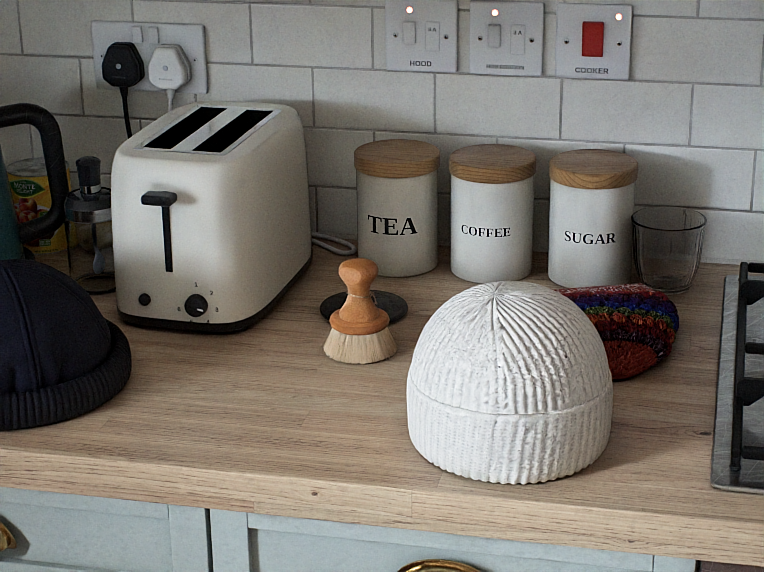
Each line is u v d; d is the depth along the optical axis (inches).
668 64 70.59
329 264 73.81
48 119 70.26
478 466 53.74
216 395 60.84
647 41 70.42
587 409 53.76
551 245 70.83
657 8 69.79
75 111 78.00
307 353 64.39
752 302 66.36
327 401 60.21
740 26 69.27
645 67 70.87
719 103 70.72
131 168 64.58
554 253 70.65
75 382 59.04
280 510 55.19
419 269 72.18
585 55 70.74
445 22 71.76
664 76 70.83
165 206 63.24
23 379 58.26
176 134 69.21
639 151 72.36
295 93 75.07
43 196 74.59
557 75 71.51
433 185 71.37
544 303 54.72
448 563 56.16
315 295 70.24
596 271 69.80
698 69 70.37
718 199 72.36
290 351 64.60
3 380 58.13
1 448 56.98
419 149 71.89
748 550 51.69
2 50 77.67
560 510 52.70
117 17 75.67
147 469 55.81
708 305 68.54
